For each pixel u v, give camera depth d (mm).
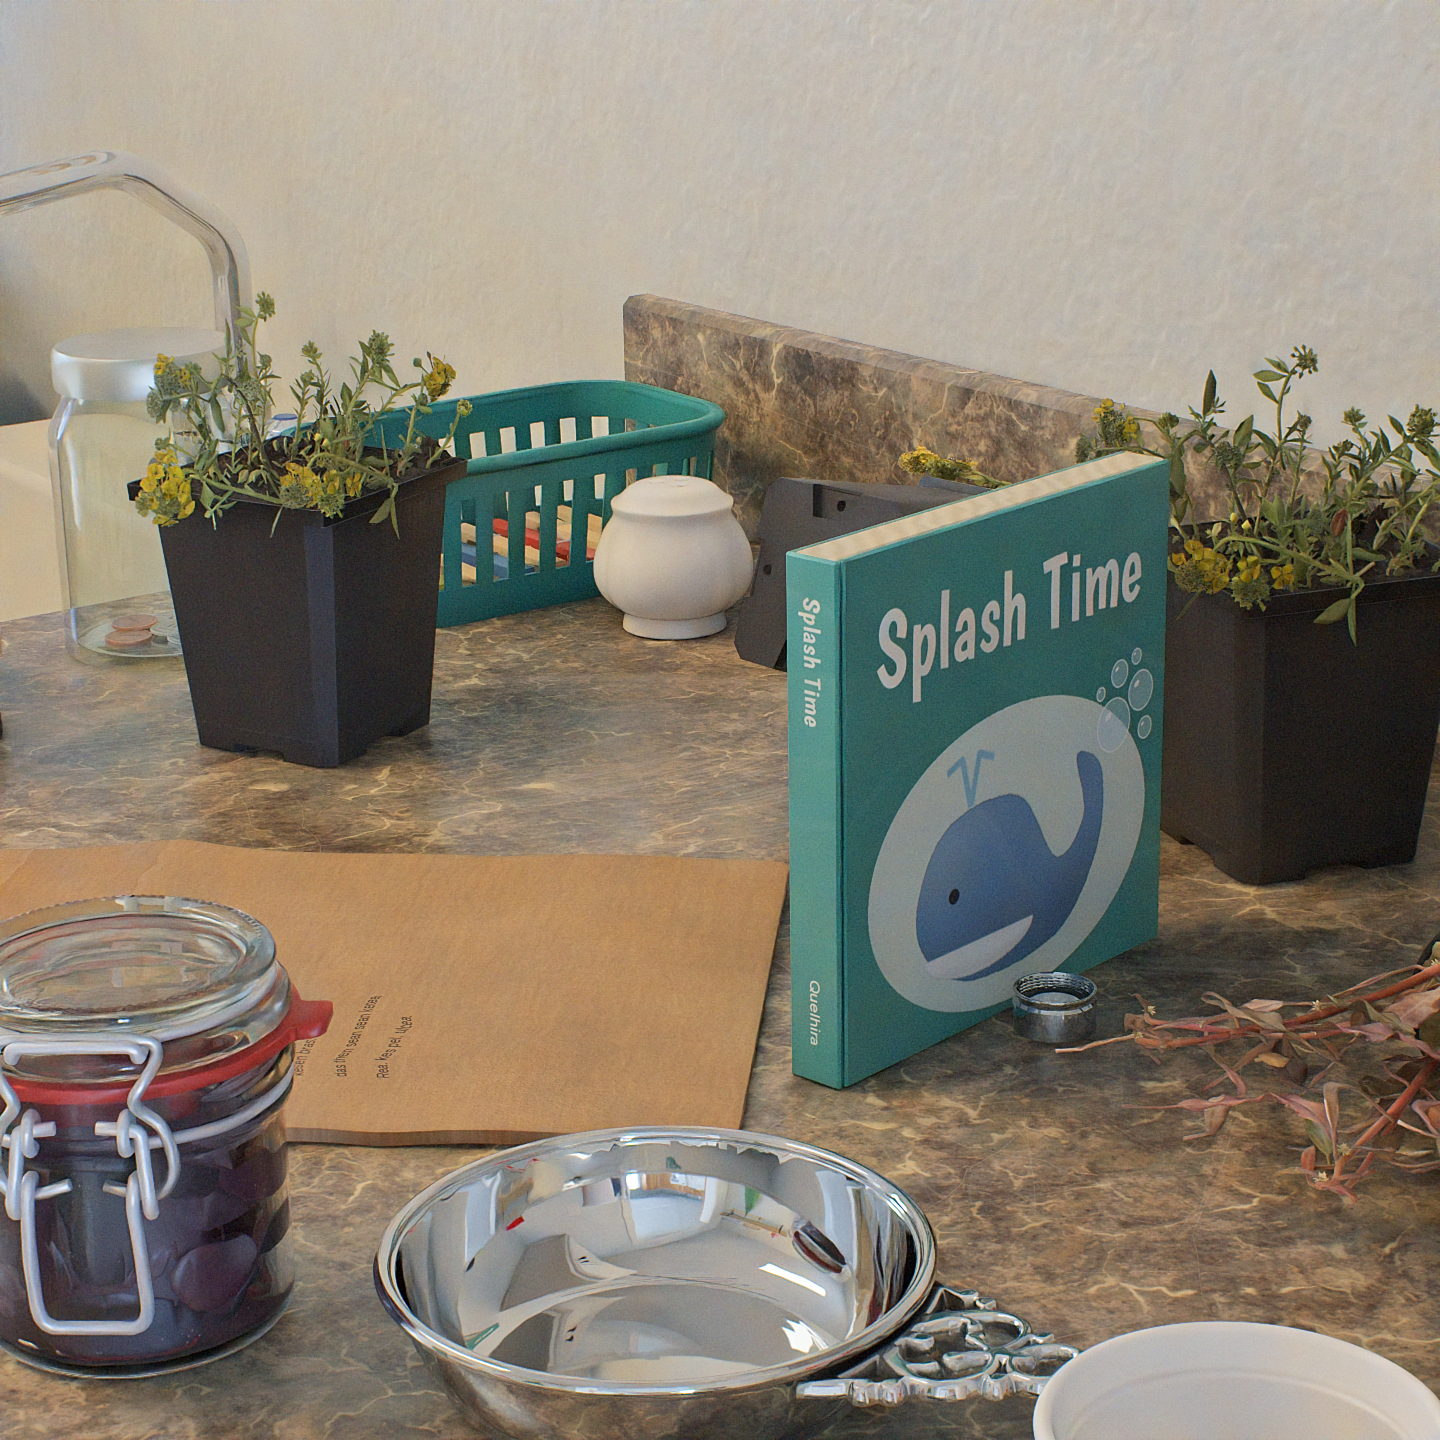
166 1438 698
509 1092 854
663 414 1414
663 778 1120
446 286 1637
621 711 1195
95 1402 713
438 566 1164
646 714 1191
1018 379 1285
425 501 1146
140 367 1220
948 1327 681
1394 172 1102
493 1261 748
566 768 1133
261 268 1798
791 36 1362
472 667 1254
